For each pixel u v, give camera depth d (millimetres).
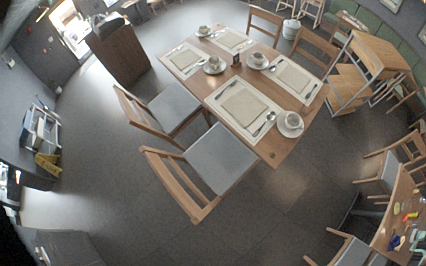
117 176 1221
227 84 845
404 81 1407
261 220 1060
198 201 1158
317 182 1193
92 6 1725
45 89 1470
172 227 1013
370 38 856
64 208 787
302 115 739
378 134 1371
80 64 2412
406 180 435
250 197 1174
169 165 1321
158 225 1008
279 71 893
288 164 1307
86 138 1428
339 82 1482
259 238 969
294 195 1155
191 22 2658
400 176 470
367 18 1630
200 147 950
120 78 1658
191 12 2959
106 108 1672
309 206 1083
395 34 1268
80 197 984
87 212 904
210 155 924
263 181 1242
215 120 1554
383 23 1381
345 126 1467
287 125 658
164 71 1943
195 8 3088
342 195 1083
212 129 1011
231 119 737
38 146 762
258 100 784
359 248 452
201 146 953
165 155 722
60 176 1046
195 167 885
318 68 1932
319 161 1296
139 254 787
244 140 684
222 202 1156
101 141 1419
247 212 1105
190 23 2636
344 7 1890
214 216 1090
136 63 1743
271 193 1182
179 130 1057
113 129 1507
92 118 1593
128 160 1324
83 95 1849
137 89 1807
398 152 1180
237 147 947
